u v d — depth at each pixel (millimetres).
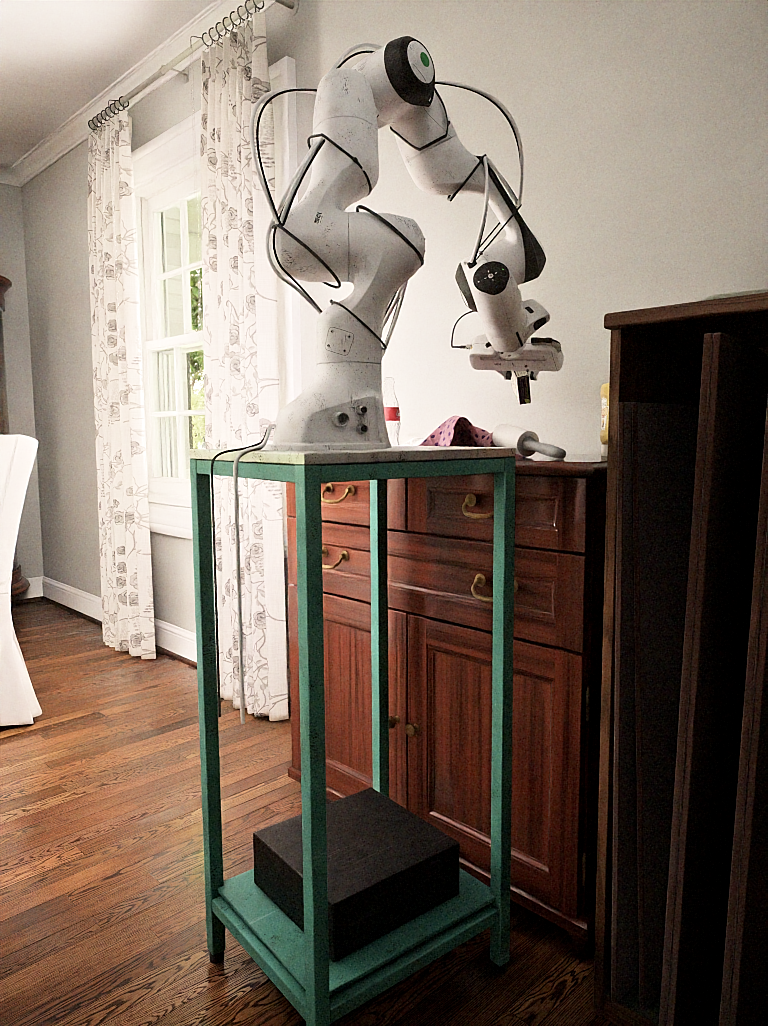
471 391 1927
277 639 2438
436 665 1526
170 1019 1226
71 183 3635
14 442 2403
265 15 2422
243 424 2430
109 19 2608
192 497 1268
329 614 1756
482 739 1451
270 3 2390
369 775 1710
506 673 1259
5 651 2416
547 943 1402
